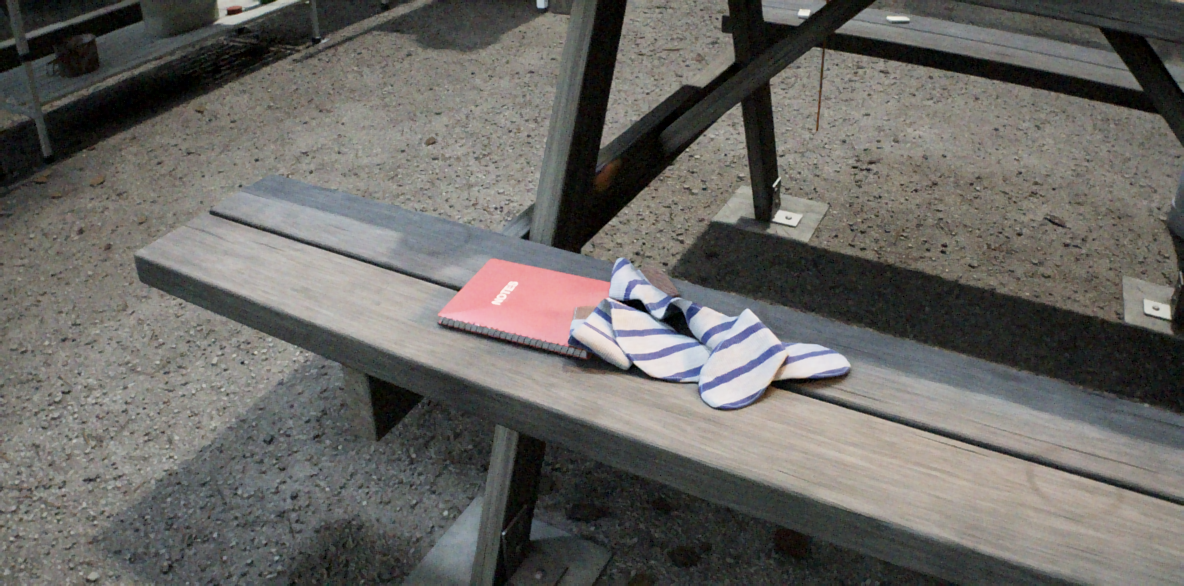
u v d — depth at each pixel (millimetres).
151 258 1014
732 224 2097
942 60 1741
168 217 2161
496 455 1170
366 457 1414
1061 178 2362
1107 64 1708
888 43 1781
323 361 1642
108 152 2550
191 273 983
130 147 2578
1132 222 2140
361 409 932
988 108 2827
